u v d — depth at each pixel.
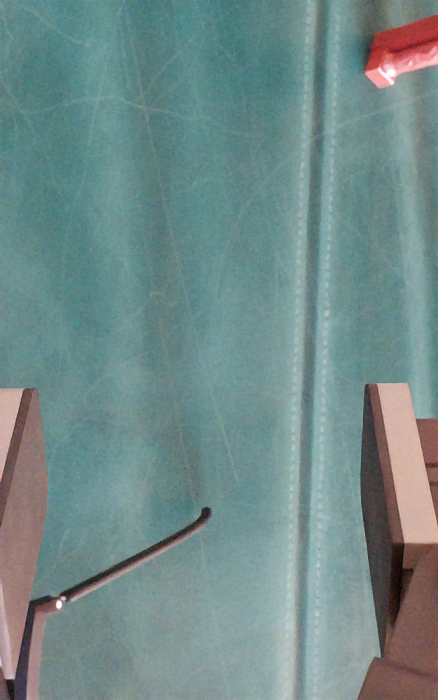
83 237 0.583
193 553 0.623
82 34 0.582
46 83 0.571
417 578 0.146
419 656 0.136
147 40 0.607
